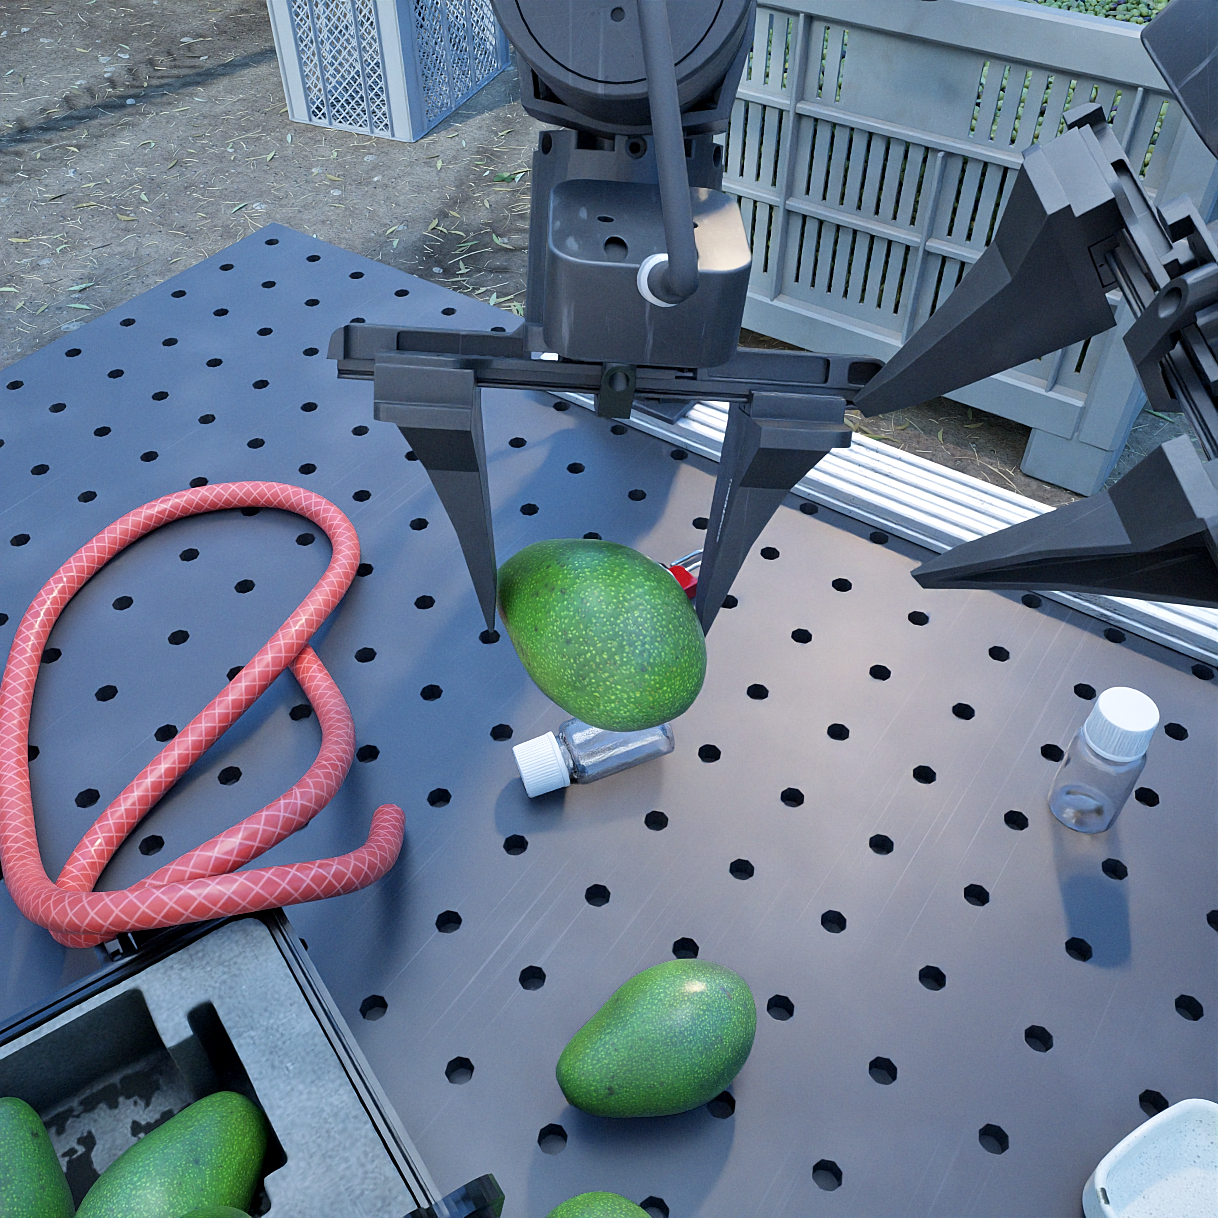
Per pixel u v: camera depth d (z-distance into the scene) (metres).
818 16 1.829
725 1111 0.513
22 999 0.539
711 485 0.795
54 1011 0.462
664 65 0.215
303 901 0.494
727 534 0.373
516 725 0.650
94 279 2.629
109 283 2.616
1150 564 0.319
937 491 0.758
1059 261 0.332
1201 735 0.642
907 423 2.232
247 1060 0.451
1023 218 0.327
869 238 2.038
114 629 0.704
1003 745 0.638
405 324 0.939
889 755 0.634
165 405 0.864
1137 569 0.319
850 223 2.018
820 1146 0.491
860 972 0.546
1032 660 0.682
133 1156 0.428
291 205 2.871
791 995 0.538
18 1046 0.455
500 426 0.843
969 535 0.728
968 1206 0.474
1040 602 0.718
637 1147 0.491
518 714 0.655
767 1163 0.486
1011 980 0.542
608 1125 0.497
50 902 0.484
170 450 0.826
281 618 0.709
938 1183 0.480
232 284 0.984
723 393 0.369
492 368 0.350
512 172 2.990
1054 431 2.021
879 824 0.603
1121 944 0.555
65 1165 0.475
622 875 0.583
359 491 0.794
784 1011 0.545
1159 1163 0.478
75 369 0.897
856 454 0.785
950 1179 0.481
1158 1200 0.468
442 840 0.598
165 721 0.654
